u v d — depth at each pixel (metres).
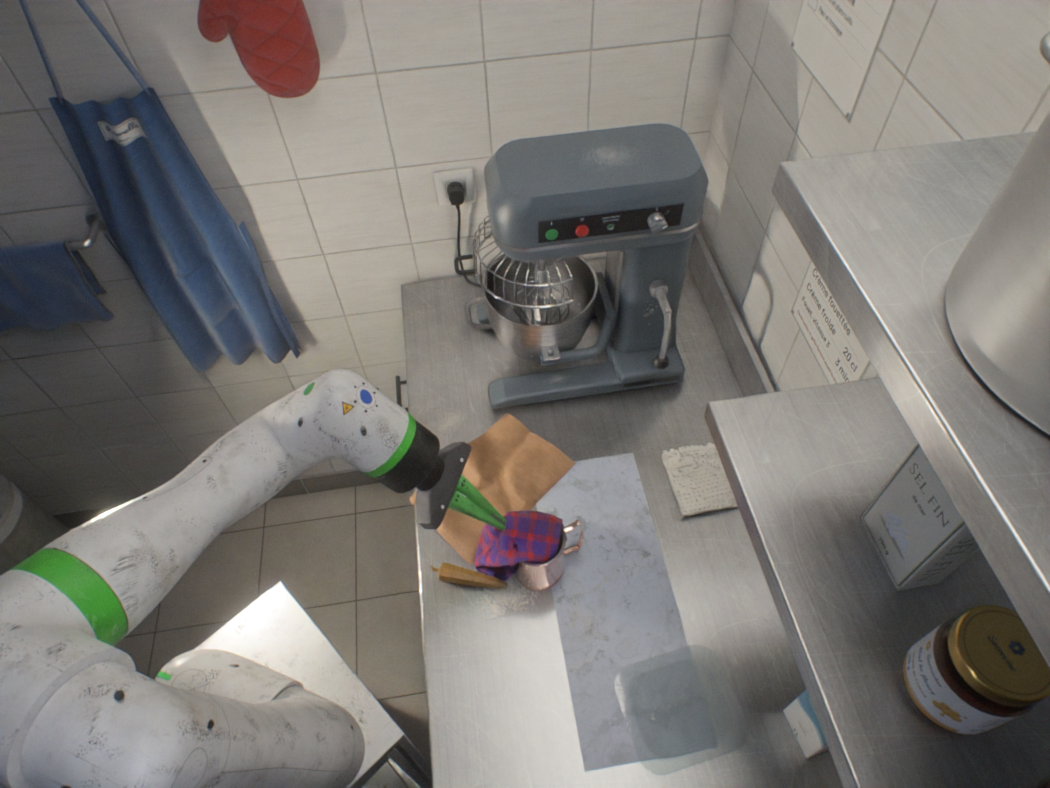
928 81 0.801
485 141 1.415
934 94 0.795
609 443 1.372
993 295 0.393
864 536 0.703
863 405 0.799
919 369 0.424
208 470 0.851
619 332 1.406
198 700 0.627
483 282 1.360
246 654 1.223
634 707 1.079
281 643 1.233
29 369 1.720
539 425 1.402
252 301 1.555
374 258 1.610
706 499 1.276
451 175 1.457
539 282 1.297
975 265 0.414
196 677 0.957
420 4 1.189
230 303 1.588
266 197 1.440
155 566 0.738
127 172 1.296
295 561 2.210
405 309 1.607
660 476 1.324
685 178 1.110
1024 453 0.387
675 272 1.279
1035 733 0.592
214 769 0.615
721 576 1.203
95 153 1.233
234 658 1.001
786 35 1.104
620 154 1.151
